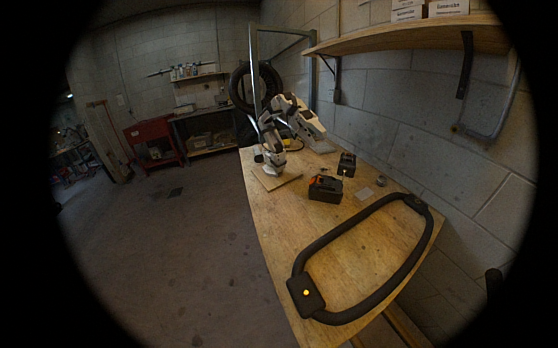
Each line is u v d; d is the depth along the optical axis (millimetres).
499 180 143
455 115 243
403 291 431
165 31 1157
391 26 218
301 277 212
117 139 1325
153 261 625
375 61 443
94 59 667
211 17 1374
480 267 148
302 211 396
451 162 277
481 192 190
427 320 255
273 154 471
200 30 1411
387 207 380
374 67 458
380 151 548
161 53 1293
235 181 1617
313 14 649
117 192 1175
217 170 1823
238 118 2404
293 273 222
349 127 699
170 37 1244
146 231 833
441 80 252
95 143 908
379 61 427
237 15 1521
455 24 101
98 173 1500
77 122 2071
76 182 1084
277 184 492
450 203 283
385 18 322
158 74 1416
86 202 822
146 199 1187
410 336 244
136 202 1109
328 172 569
